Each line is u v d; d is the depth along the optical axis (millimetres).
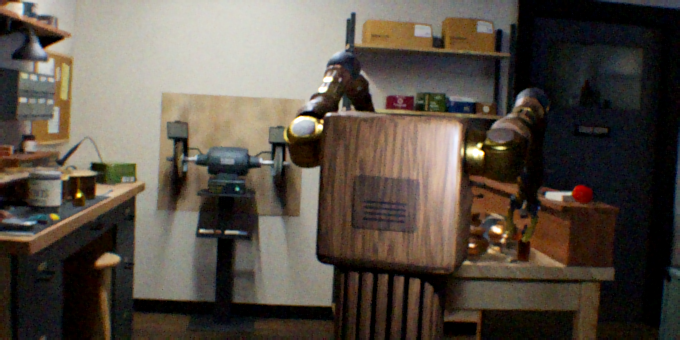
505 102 5315
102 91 5062
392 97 4924
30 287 2355
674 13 5374
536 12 5305
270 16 5140
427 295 1869
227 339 4667
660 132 5465
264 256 5215
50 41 4087
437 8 5240
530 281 2568
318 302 5264
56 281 2653
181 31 5091
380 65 5224
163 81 5096
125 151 5095
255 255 5209
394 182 1851
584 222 2524
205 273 5184
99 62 5051
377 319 1889
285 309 5232
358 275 1905
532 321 3095
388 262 1860
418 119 1841
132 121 5090
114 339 3708
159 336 4627
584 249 2528
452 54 5028
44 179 2674
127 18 5053
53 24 3962
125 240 3923
